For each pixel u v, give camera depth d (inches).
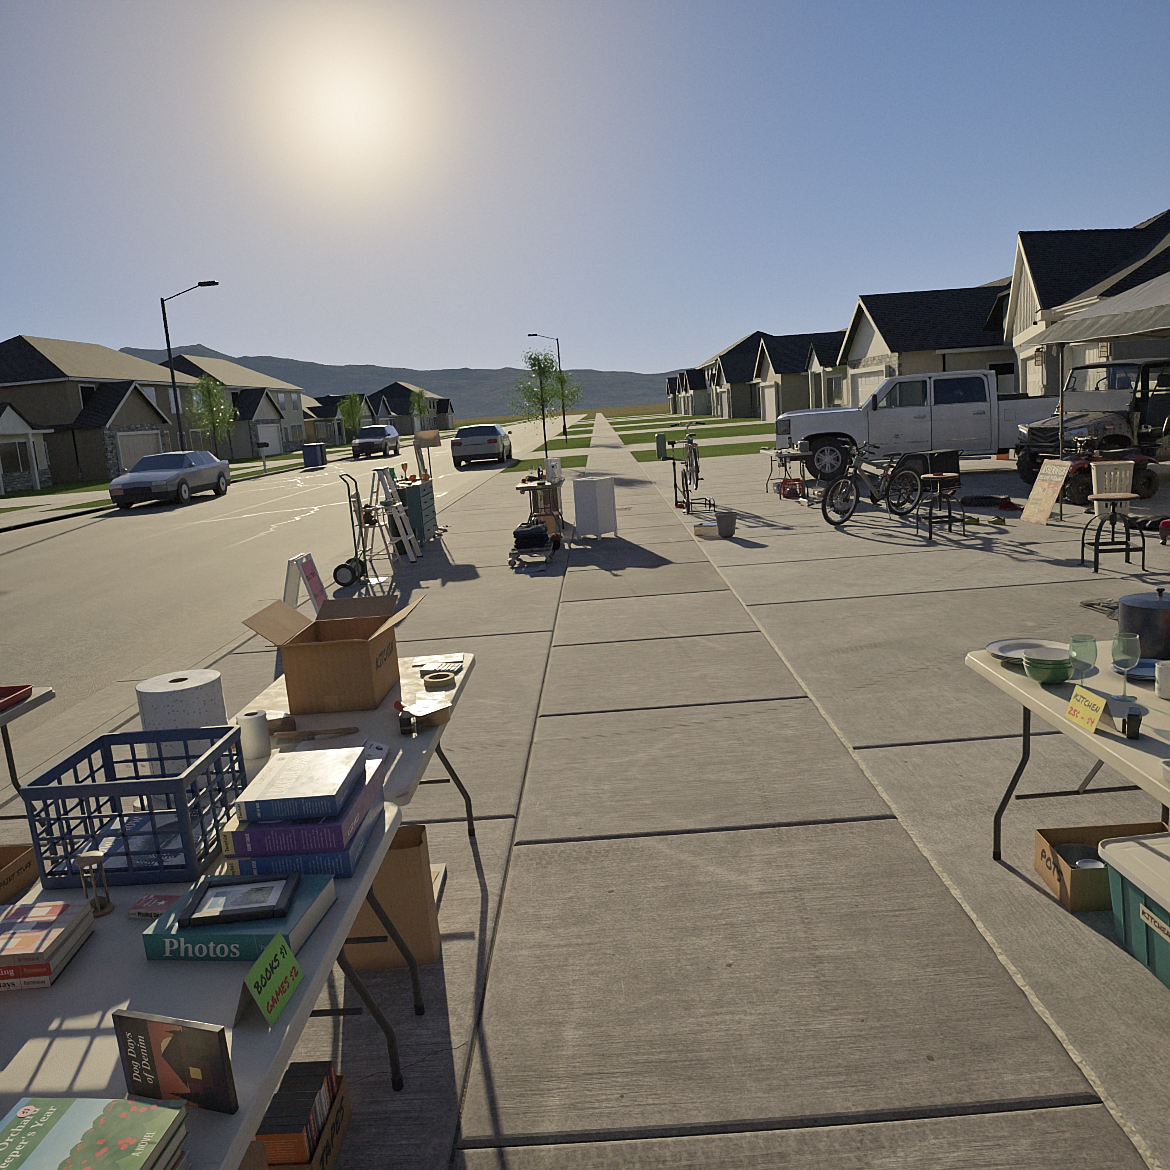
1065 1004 101.54
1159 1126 83.39
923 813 150.78
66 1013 63.70
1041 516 433.80
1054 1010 100.74
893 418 686.13
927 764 170.14
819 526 480.48
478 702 228.72
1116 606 264.99
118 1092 55.42
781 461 715.54
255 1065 57.21
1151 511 446.50
